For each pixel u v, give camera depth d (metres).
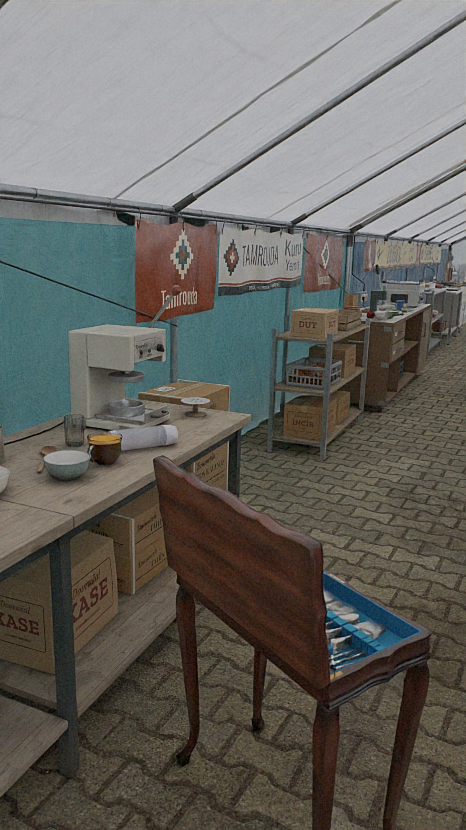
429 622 2.659
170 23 1.920
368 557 3.208
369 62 2.965
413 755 1.956
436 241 13.603
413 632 1.464
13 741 1.710
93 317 3.160
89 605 2.124
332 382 4.814
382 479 4.312
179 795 1.793
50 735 1.734
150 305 3.487
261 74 2.560
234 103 2.707
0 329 2.616
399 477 4.351
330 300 6.988
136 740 1.988
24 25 1.688
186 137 2.816
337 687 1.290
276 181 3.963
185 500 1.524
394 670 1.391
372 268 8.293
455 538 3.445
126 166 2.823
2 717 1.795
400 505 3.881
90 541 2.200
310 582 1.181
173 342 3.796
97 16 1.790
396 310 6.915
